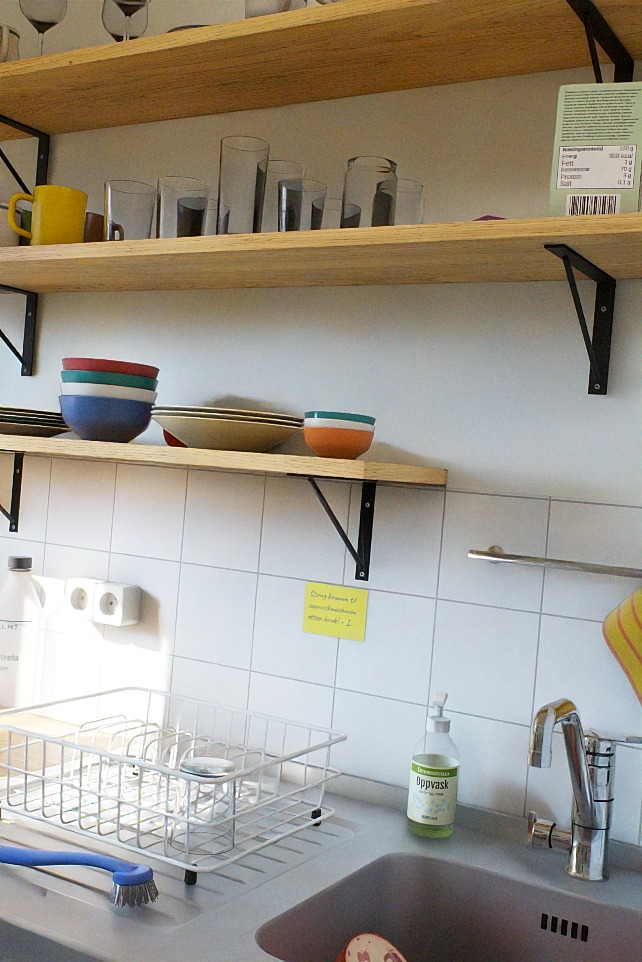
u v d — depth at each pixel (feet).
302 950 3.791
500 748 4.699
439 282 4.898
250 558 5.411
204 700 5.530
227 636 5.468
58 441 5.044
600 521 4.504
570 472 4.613
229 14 5.630
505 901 4.204
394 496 5.004
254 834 4.263
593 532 4.517
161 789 5.019
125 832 4.408
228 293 5.577
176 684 5.627
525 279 4.665
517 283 4.764
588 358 4.588
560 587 4.583
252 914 3.648
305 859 4.266
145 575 5.757
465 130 4.916
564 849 4.319
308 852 4.347
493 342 4.813
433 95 5.005
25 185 6.367
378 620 5.027
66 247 5.056
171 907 3.708
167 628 5.669
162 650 5.682
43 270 5.441
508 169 4.802
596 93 3.928
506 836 4.652
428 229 4.088
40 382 6.253
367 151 5.177
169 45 4.772
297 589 5.262
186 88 5.271
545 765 3.641
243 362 5.514
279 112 5.448
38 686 6.136
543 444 4.679
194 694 5.565
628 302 4.508
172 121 5.805
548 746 3.646
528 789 4.628
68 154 6.195
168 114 5.691
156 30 5.883
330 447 4.471
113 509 5.888
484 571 4.763
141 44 4.856
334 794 5.080
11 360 6.382
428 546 4.907
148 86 5.286
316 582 5.207
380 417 5.096
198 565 5.577
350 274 4.877
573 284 4.143
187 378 5.698
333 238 4.303
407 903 4.371
